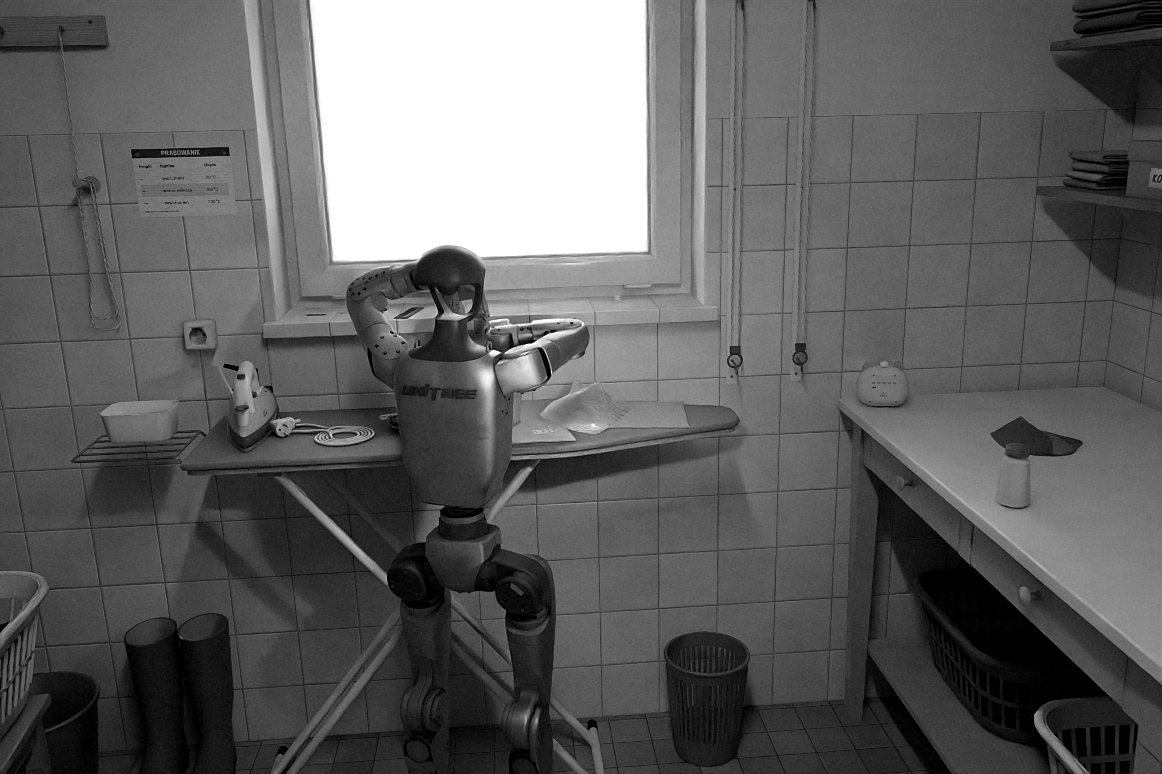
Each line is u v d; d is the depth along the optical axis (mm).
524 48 2452
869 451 2406
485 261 2527
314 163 2421
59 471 2407
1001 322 2518
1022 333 2530
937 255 2459
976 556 1871
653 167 2500
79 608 2500
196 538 2480
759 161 2363
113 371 2357
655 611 2641
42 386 2352
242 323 2355
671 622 2653
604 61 2441
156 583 2501
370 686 2625
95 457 2406
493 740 2616
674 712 2496
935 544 2662
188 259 2307
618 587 2614
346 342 2388
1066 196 2263
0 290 2288
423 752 2125
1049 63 2363
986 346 2531
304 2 2337
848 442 2565
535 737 2024
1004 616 2526
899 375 2380
